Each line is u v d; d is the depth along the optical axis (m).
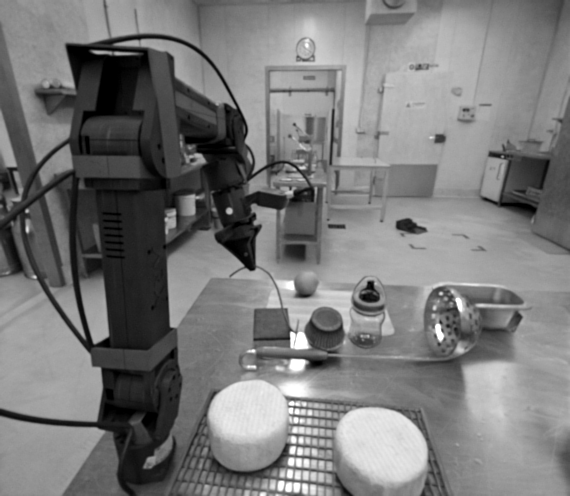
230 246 0.607
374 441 0.376
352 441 0.374
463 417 0.479
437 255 3.550
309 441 0.442
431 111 5.921
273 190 0.575
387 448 0.370
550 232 3.905
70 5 2.823
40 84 2.544
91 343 0.354
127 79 0.336
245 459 0.385
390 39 5.680
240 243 0.604
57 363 1.926
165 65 0.316
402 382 0.545
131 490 0.363
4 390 1.728
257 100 6.208
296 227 3.402
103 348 0.355
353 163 4.757
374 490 0.342
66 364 1.918
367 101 6.050
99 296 2.684
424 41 5.647
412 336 0.664
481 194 6.254
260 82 6.095
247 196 0.583
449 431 0.457
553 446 0.436
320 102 9.305
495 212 5.334
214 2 5.644
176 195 4.022
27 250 0.378
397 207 5.654
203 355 0.608
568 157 3.671
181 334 0.669
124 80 0.337
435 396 0.516
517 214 5.215
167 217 3.417
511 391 0.526
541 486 0.387
